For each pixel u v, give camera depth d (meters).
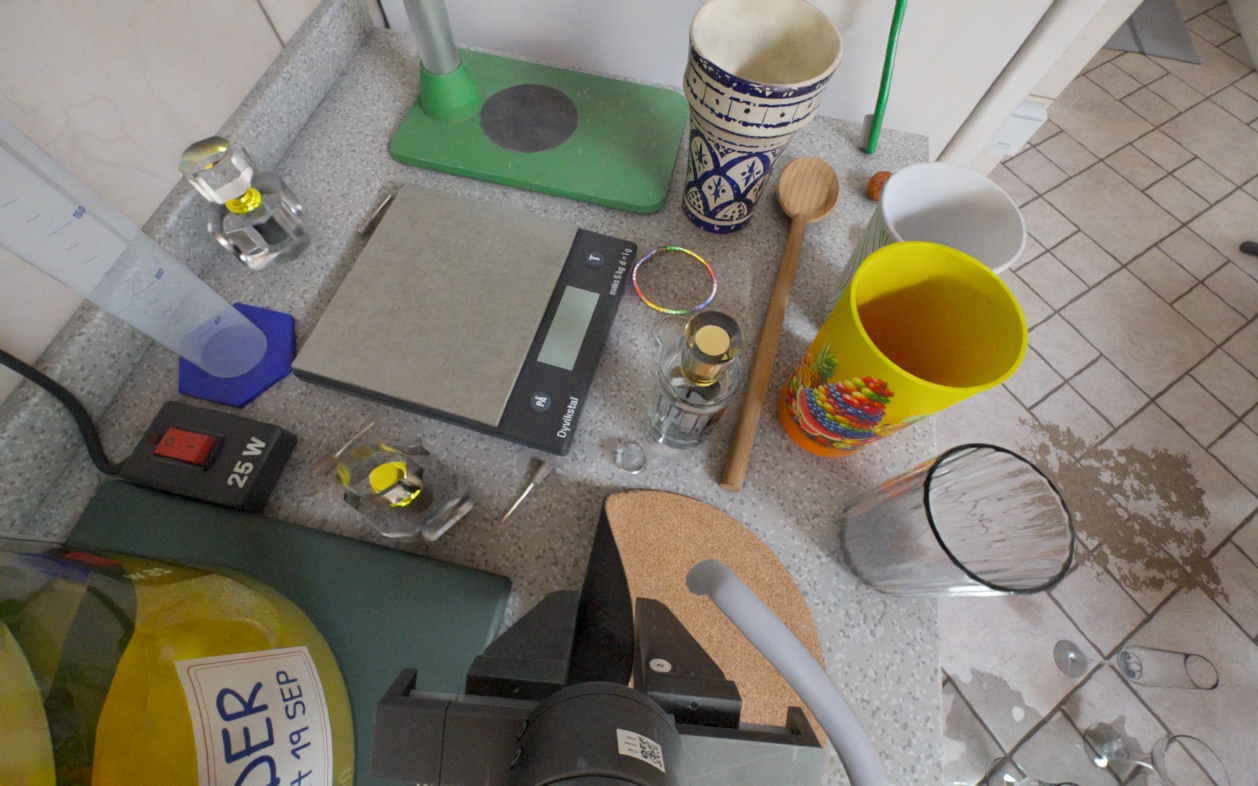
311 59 0.416
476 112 0.423
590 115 0.430
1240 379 1.337
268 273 0.367
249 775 0.150
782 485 0.322
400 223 0.362
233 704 0.154
